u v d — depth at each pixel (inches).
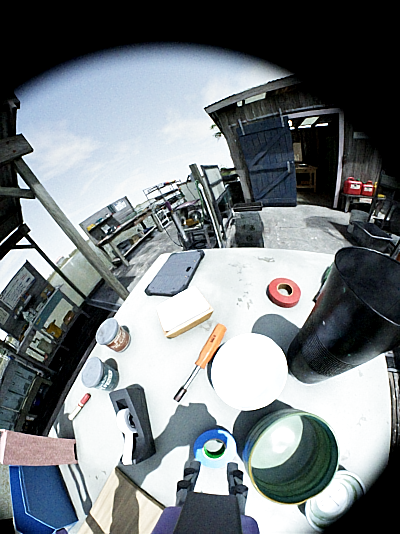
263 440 4.60
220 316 12.35
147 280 22.40
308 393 4.94
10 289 60.35
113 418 10.31
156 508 3.47
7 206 33.94
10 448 3.46
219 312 12.66
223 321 11.89
